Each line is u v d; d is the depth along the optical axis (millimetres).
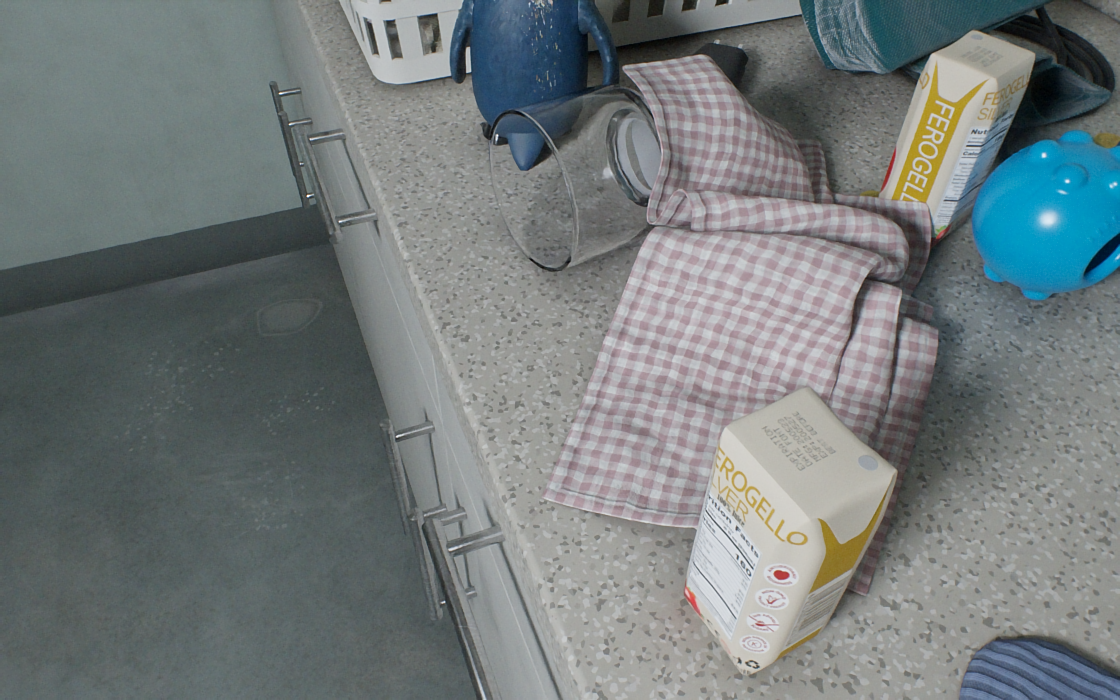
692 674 306
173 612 1280
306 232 1855
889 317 384
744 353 398
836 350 392
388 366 1075
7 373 1610
